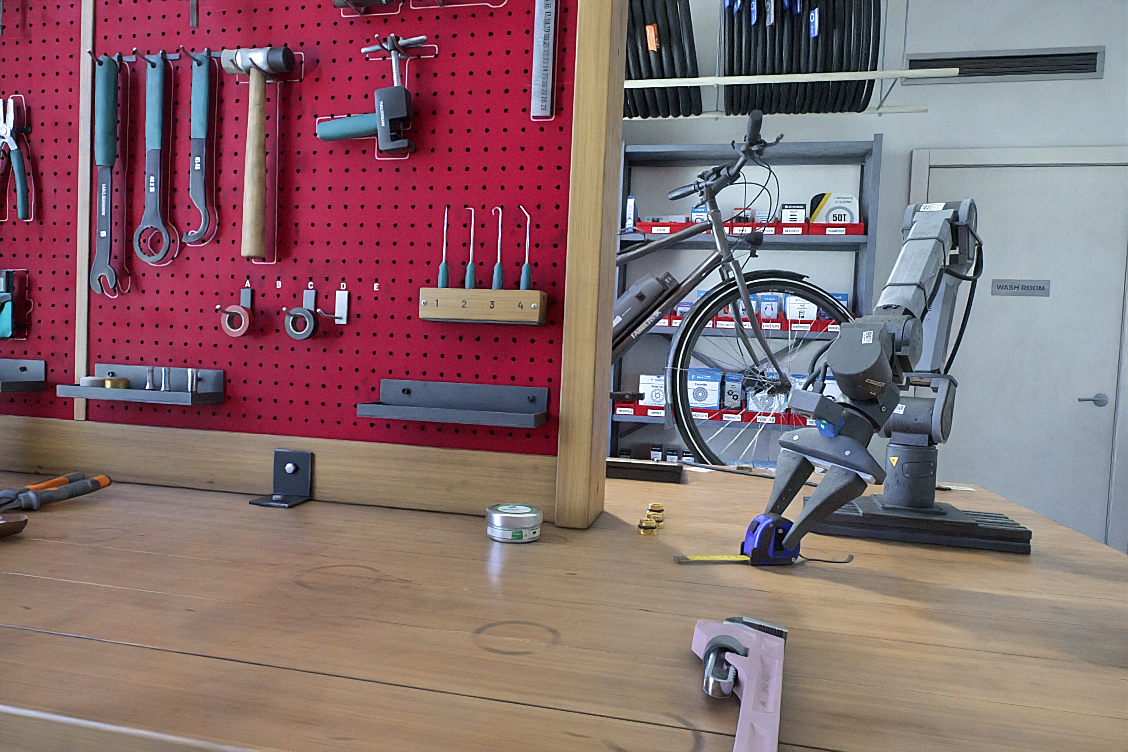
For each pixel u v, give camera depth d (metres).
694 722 0.454
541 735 0.430
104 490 1.060
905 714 0.477
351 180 1.030
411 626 0.591
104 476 1.017
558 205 1.004
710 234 3.650
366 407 0.960
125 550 0.766
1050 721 0.476
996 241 3.684
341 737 0.418
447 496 1.009
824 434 0.848
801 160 3.814
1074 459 3.639
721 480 1.404
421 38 0.974
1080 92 3.582
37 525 0.850
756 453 3.968
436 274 1.007
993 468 3.719
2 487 1.049
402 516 0.980
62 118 1.132
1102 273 3.588
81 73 1.117
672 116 3.591
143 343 1.118
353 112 1.026
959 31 3.690
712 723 0.453
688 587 0.726
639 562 0.808
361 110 1.024
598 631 0.598
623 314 2.313
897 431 1.000
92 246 1.127
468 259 0.996
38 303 1.152
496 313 0.946
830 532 0.985
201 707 0.445
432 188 1.042
